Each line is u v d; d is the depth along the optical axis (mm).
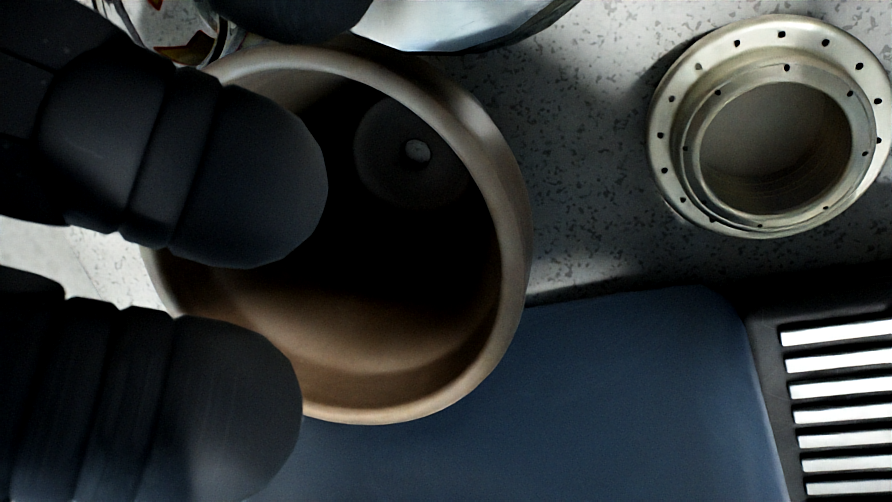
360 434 216
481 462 185
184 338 61
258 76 176
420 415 195
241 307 219
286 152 70
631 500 156
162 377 58
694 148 198
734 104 229
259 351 64
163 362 59
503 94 248
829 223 238
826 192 195
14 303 54
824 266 245
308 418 236
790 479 253
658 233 256
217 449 59
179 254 72
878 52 212
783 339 227
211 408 59
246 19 67
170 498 59
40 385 53
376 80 153
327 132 250
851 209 234
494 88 248
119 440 55
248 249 71
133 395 56
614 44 231
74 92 61
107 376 56
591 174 253
